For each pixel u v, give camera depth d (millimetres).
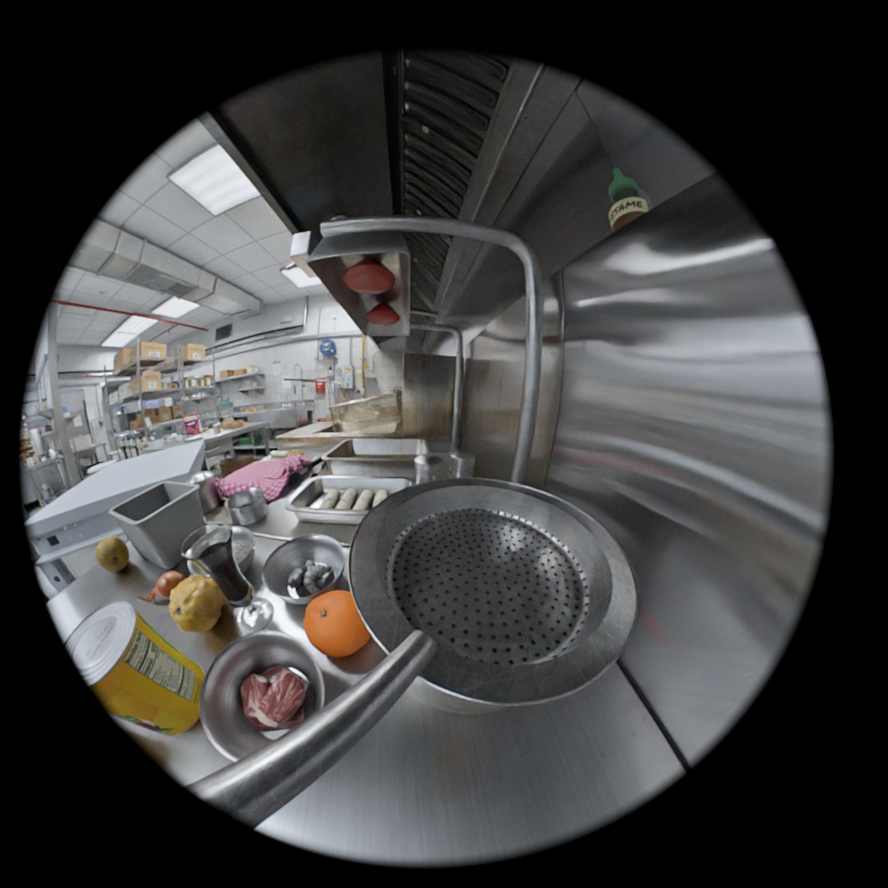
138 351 535
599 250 111
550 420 265
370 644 145
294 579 182
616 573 83
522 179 242
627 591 68
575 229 193
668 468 95
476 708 67
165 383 2359
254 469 541
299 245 178
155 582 104
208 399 3143
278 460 638
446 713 85
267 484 434
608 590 77
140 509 141
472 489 216
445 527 194
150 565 119
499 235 178
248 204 599
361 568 100
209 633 96
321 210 495
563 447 238
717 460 53
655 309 82
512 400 378
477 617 100
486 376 513
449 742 62
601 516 168
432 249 888
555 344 234
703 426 63
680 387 79
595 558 110
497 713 81
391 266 312
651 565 98
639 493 123
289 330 3020
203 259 932
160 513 135
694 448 72
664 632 62
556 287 201
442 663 54
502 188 306
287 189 298
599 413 173
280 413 2884
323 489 444
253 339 2887
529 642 79
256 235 1025
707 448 61
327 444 780
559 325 217
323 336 3120
